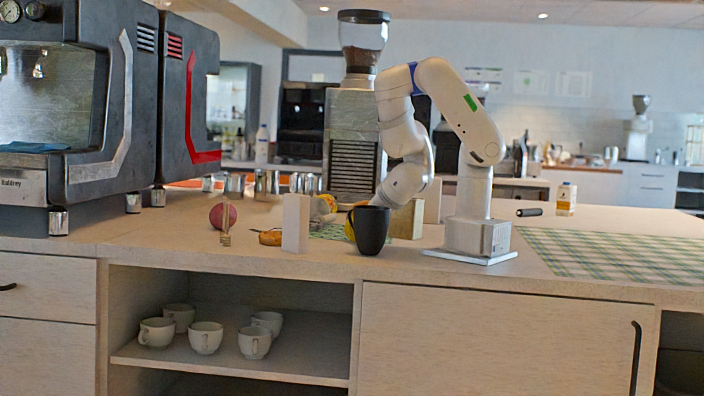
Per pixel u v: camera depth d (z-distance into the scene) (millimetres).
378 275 1471
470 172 1593
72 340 1590
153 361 1603
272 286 2100
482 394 1475
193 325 1693
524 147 4422
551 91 8514
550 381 1453
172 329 1675
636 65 8349
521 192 4423
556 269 1532
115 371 1653
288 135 4490
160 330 1651
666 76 8317
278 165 4453
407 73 1564
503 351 1459
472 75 8612
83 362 1592
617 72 8387
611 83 8410
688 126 8194
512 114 8606
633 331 1419
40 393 1616
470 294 1455
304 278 1520
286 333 1856
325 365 1629
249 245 1628
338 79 8956
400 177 1585
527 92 8546
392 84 1557
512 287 1436
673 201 7845
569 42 8423
